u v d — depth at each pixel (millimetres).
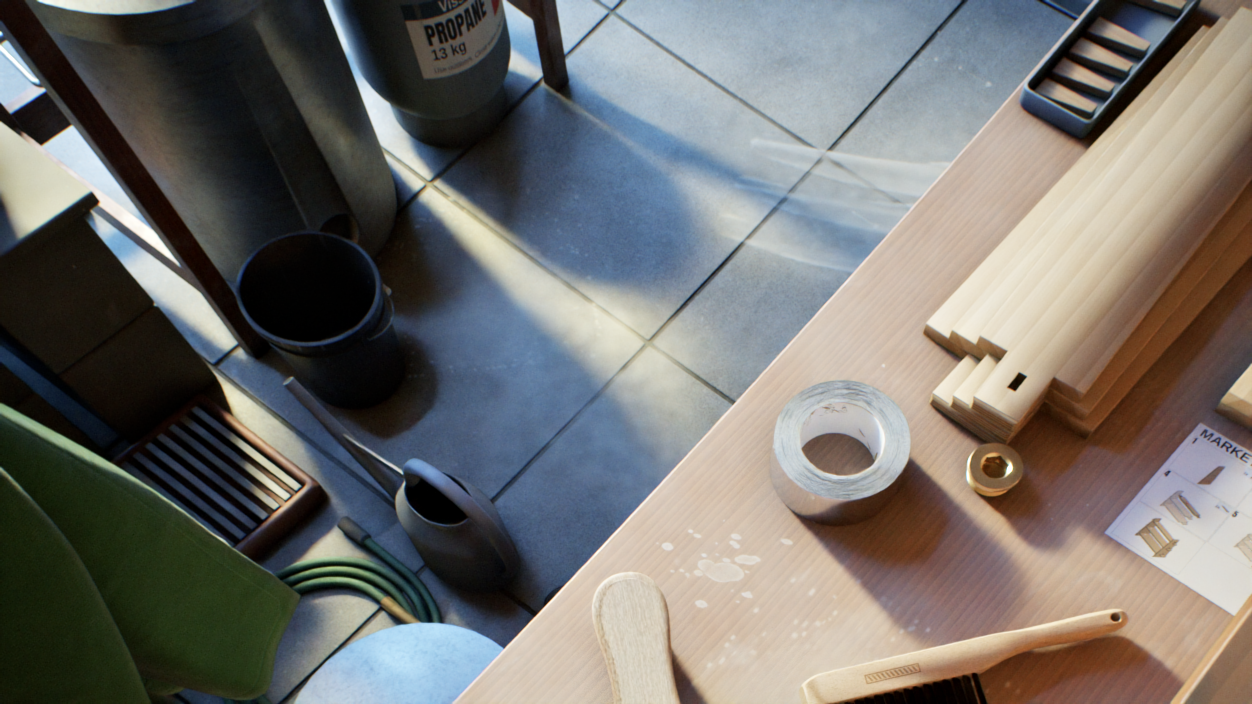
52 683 600
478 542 1662
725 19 2280
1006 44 2254
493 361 1981
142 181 1610
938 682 830
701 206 2115
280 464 1842
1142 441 926
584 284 2046
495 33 1994
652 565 882
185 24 1543
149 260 2044
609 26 2271
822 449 924
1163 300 942
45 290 1619
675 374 1975
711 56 2247
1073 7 2278
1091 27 1074
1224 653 402
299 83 1716
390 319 1811
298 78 1711
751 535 893
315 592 1806
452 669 1348
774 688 842
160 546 653
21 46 1409
